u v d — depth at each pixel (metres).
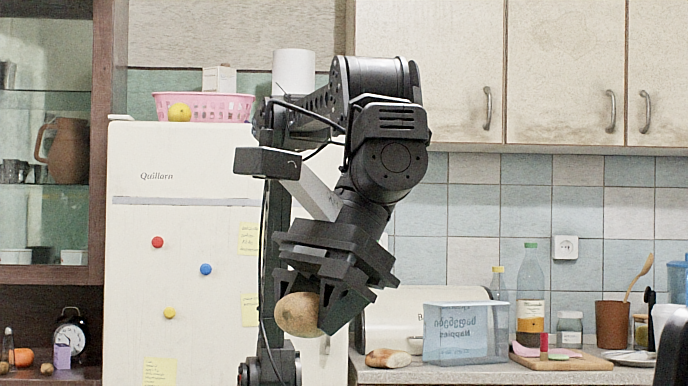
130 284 2.451
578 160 3.134
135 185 2.457
